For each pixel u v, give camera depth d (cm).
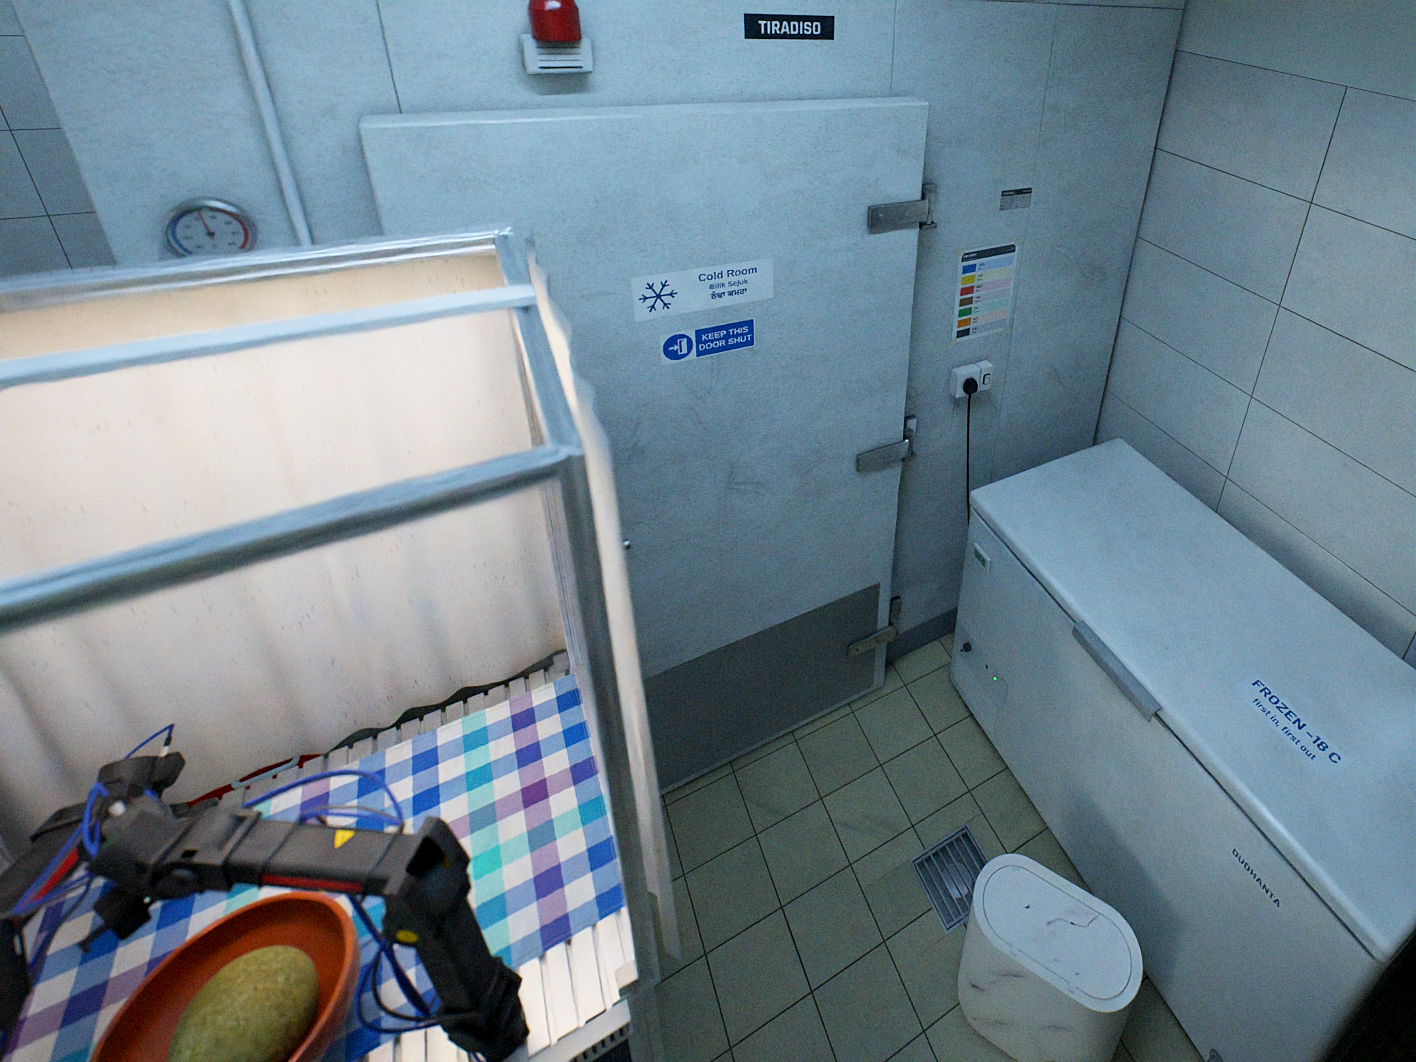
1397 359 180.8
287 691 134.6
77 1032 105.7
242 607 125.8
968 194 199.4
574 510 77.2
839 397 192.3
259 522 62.9
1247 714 162.9
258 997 98.8
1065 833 206.6
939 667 264.1
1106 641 177.7
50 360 77.9
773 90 159.5
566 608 155.6
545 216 137.1
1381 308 182.2
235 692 130.9
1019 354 236.4
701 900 195.6
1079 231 228.6
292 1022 100.1
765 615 209.7
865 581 227.1
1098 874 196.0
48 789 121.5
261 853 87.3
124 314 102.9
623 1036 113.4
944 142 188.6
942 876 205.4
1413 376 178.2
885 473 212.8
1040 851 213.2
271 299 111.0
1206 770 157.1
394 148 120.8
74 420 104.5
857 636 235.4
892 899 199.5
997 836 216.0
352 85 121.5
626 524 173.1
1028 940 162.4
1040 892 170.9
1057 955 160.5
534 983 114.7
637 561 178.9
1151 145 230.5
